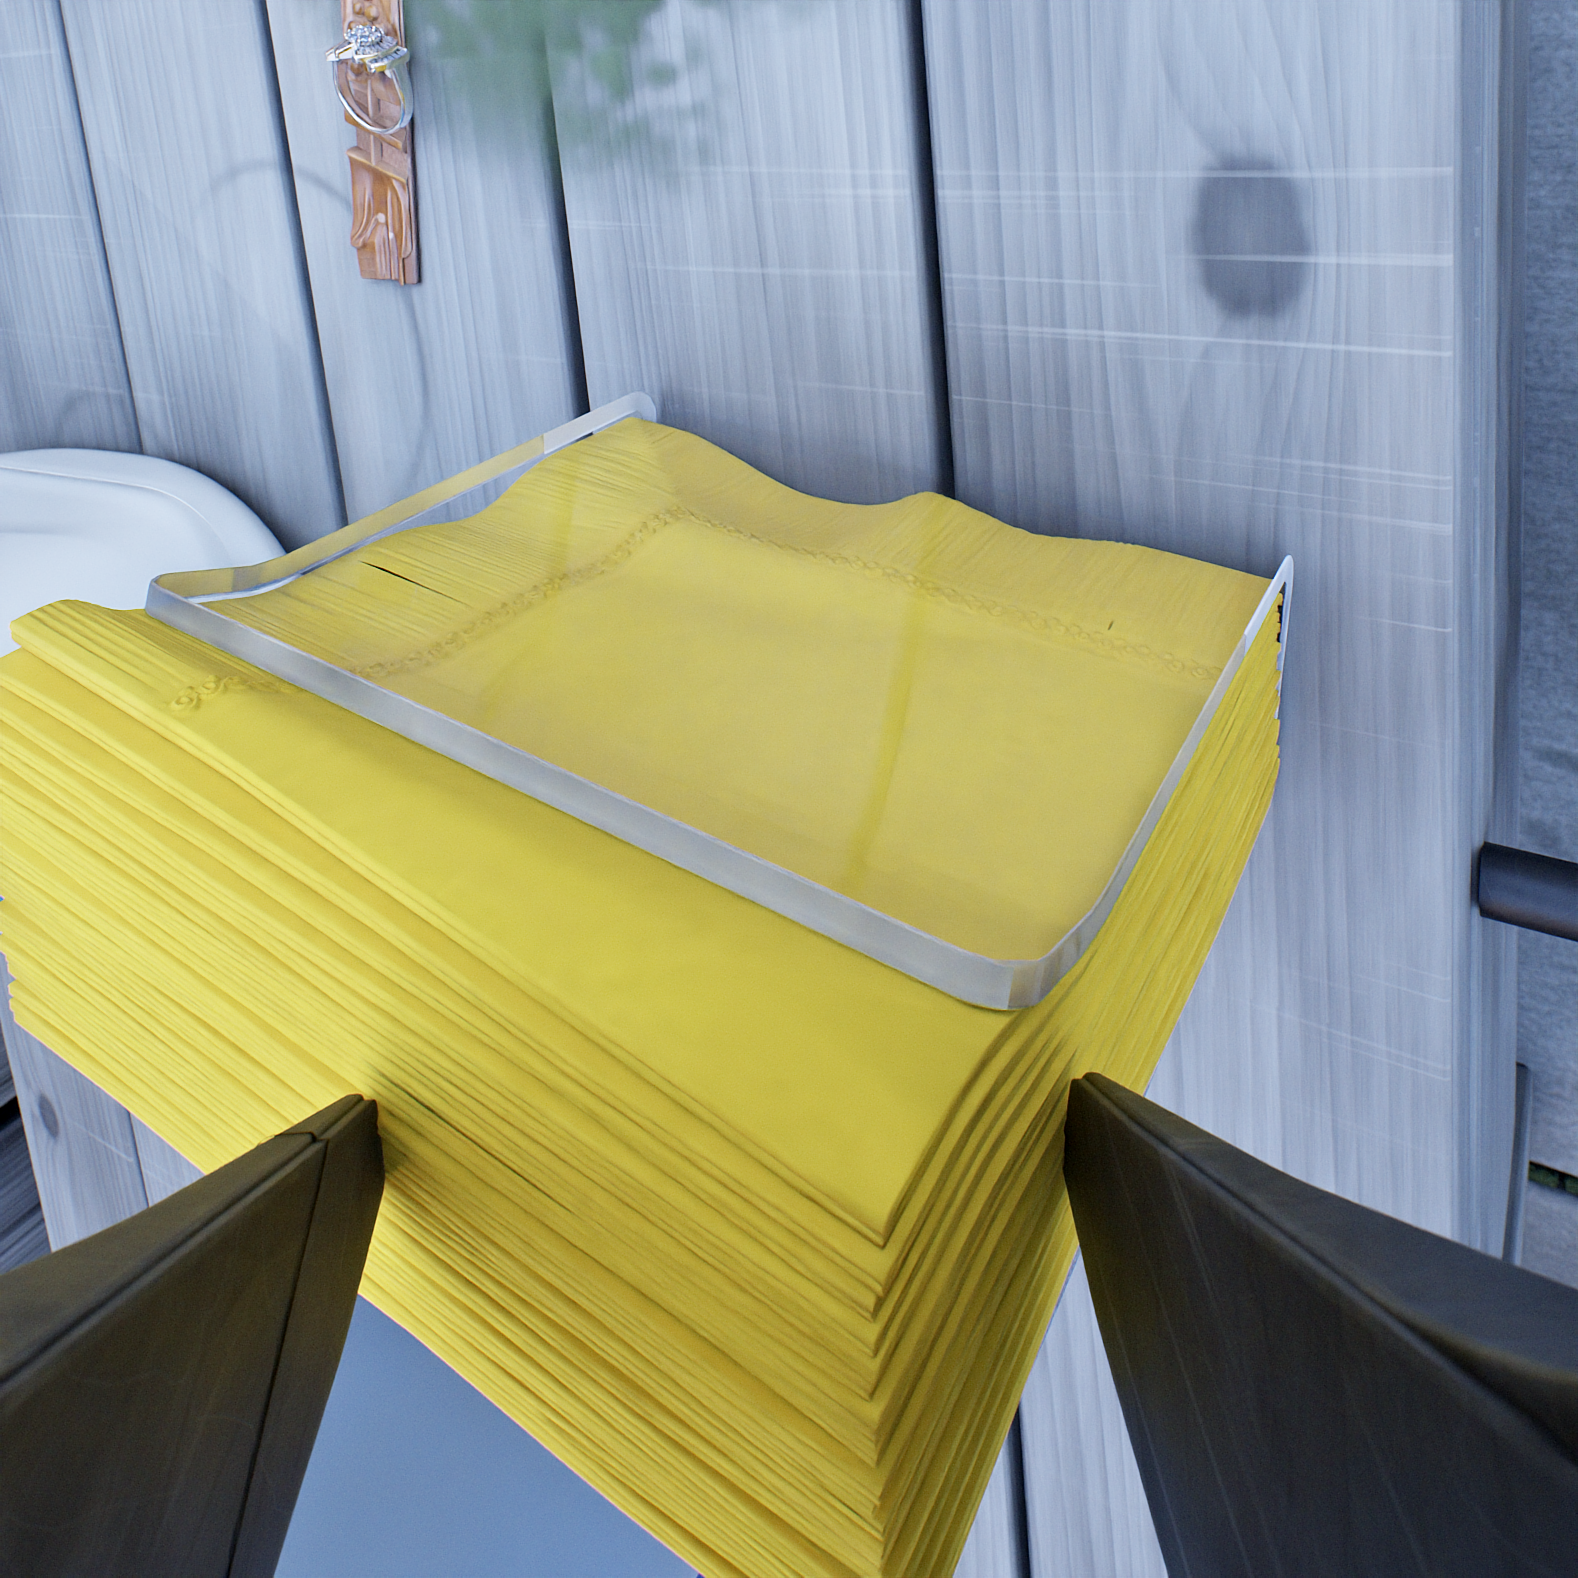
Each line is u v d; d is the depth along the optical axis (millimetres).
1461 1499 62
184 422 361
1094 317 216
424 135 289
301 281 324
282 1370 97
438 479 310
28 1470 65
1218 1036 230
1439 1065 210
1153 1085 239
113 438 382
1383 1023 214
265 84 315
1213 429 209
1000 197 220
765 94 240
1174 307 208
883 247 234
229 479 355
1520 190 598
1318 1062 221
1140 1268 104
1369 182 189
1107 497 221
